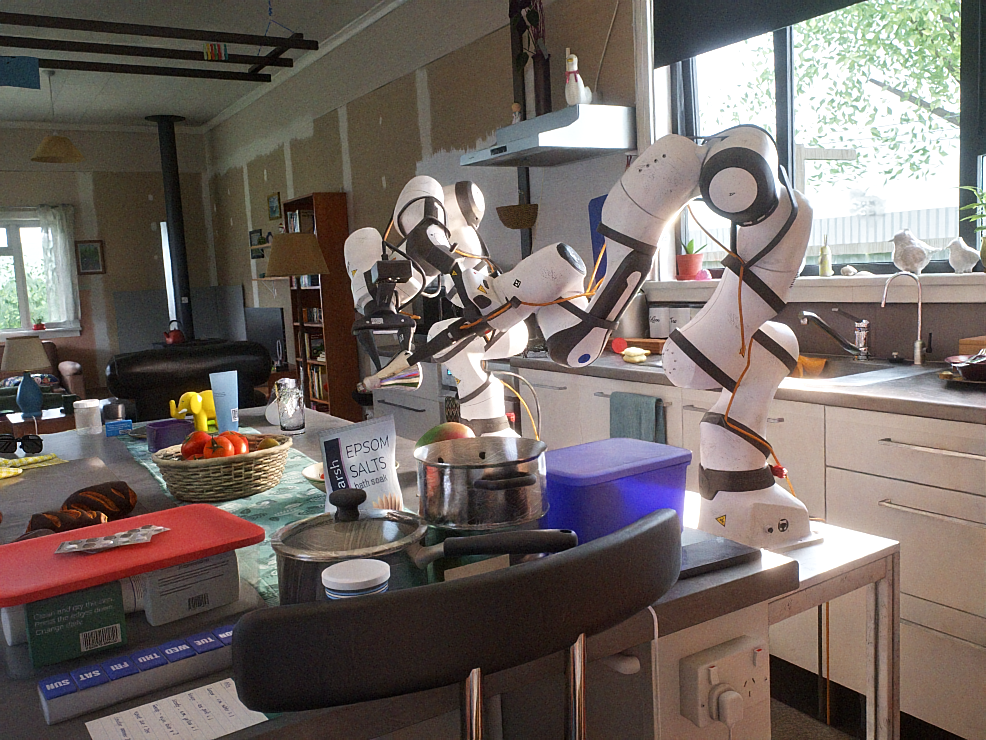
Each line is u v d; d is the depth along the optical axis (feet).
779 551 4.836
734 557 3.432
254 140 25.452
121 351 29.144
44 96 23.854
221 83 23.472
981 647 6.134
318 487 4.704
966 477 6.210
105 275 28.805
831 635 7.364
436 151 16.315
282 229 22.901
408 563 2.989
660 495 6.155
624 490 6.342
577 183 12.825
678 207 4.533
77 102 24.845
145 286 29.479
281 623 2.334
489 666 2.515
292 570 2.935
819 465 7.278
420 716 2.610
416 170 17.077
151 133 29.219
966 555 6.273
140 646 2.972
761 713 3.543
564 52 12.748
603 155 12.108
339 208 19.986
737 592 3.295
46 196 27.733
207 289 30.456
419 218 6.238
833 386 7.240
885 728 4.981
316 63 20.811
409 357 5.058
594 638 2.943
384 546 2.913
